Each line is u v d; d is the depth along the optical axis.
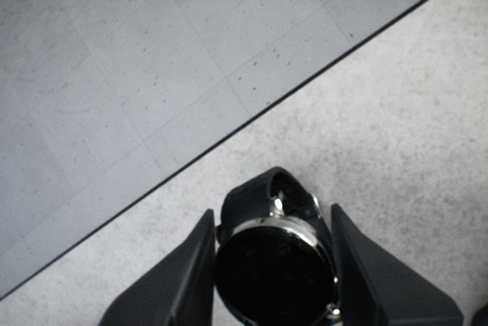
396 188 0.214
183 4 1.187
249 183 0.195
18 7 1.366
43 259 1.488
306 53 1.105
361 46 0.209
